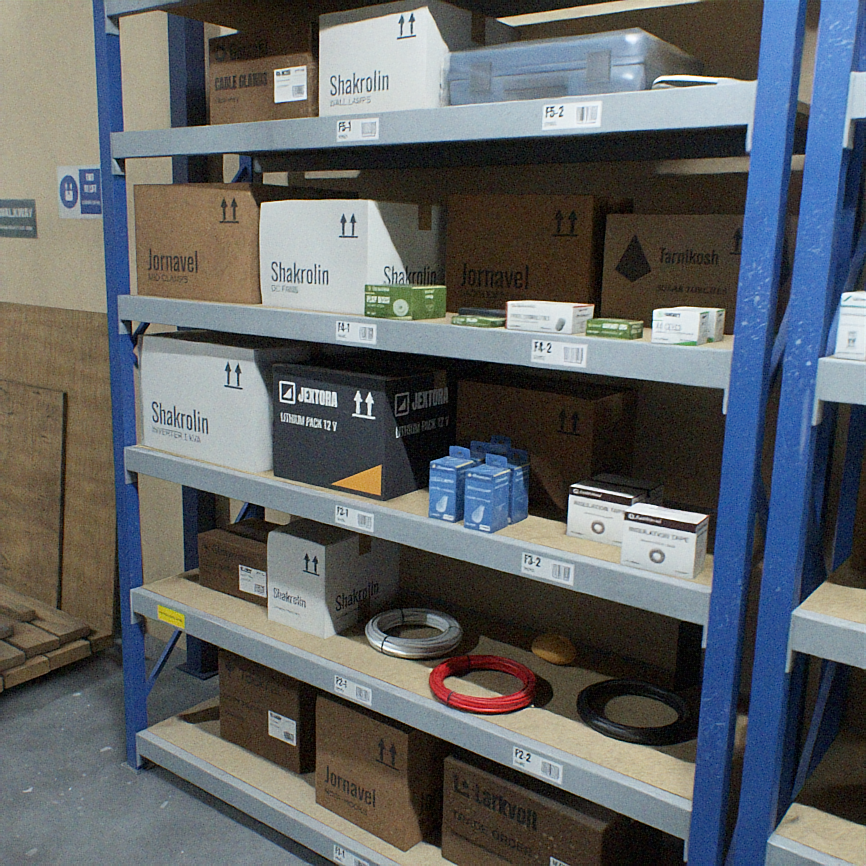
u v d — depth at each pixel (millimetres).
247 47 2160
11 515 3870
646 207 2137
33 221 3648
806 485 1431
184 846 2351
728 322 1728
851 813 1627
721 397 2096
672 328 1534
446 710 1946
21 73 3552
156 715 2984
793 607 1472
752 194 1408
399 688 2036
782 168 1378
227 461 2295
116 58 2305
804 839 1552
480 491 1819
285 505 2134
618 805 1710
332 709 2249
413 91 1847
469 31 1908
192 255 2279
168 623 2476
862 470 1635
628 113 1507
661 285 1800
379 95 1902
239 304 2186
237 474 2229
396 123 1788
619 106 1514
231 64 2200
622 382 2237
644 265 1816
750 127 1394
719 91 1416
